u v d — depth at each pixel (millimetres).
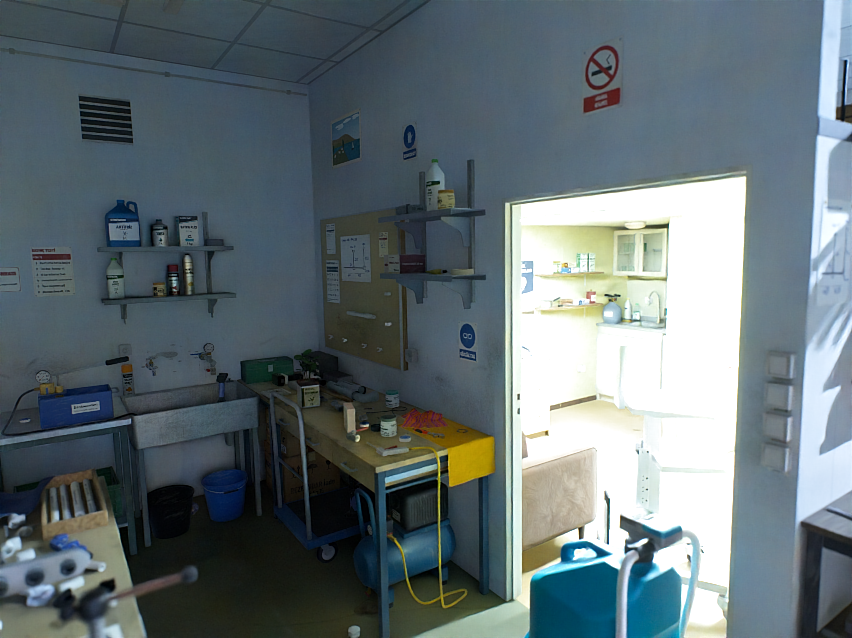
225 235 3932
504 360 2574
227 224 3934
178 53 3499
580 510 3072
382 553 2395
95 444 3588
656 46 1828
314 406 3271
